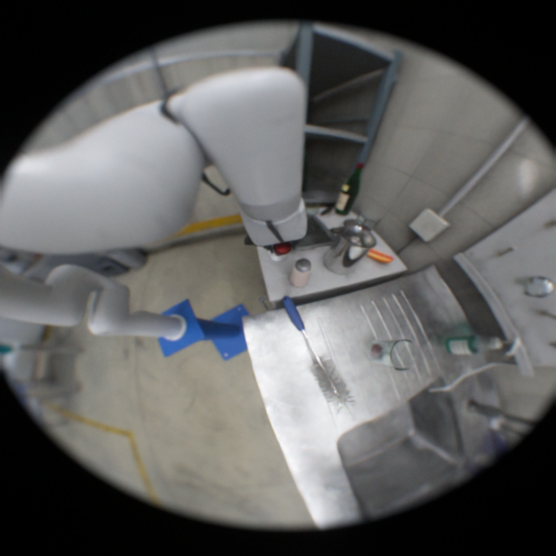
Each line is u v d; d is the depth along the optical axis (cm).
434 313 30.8
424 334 27.2
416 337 26.8
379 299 34.0
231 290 128.2
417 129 17.5
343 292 51.2
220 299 122.1
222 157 5.7
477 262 19.9
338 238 32.1
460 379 15.7
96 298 16.1
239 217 150.4
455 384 15.5
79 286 11.7
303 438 14.0
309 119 56.2
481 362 16.0
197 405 63.7
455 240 25.8
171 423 48.1
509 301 12.1
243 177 7.5
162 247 154.1
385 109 19.5
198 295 123.1
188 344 38.5
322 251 47.2
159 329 30.4
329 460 9.9
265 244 24.3
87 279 13.9
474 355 18.8
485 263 17.8
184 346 37.9
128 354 77.5
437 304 32.6
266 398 19.9
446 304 30.9
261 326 29.5
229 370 85.8
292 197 11.4
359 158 42.9
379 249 49.8
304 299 44.8
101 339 78.0
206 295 123.6
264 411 67.0
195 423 53.0
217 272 139.8
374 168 43.2
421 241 38.2
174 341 38.4
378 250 49.4
